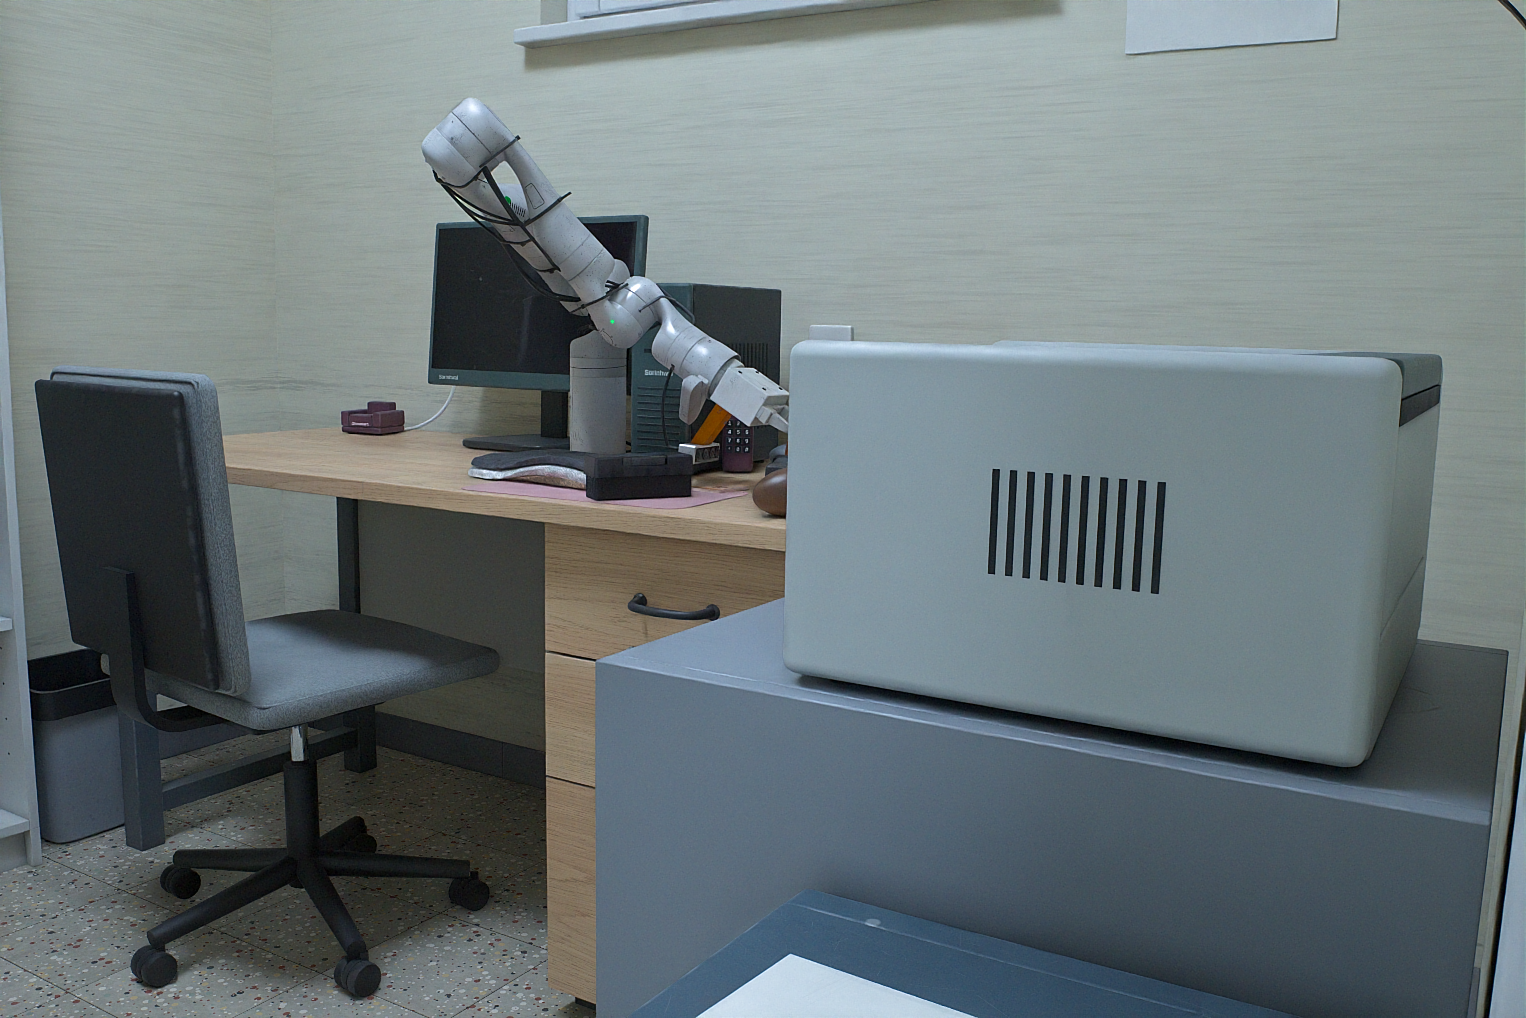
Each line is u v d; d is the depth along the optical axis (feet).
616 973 3.407
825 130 7.287
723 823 3.171
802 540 3.062
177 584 5.550
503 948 6.624
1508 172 5.593
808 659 3.090
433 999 6.098
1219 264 6.276
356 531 8.894
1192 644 2.617
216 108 9.210
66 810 7.685
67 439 5.937
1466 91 5.641
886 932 2.775
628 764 3.305
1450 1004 2.357
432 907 7.066
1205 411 2.553
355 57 9.111
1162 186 6.373
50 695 7.479
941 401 2.841
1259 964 2.534
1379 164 5.859
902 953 2.681
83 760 7.733
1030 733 2.784
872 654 2.999
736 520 5.069
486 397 8.818
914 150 7.026
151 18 8.703
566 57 8.158
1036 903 2.768
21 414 8.203
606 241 7.280
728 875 3.181
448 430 9.035
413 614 8.719
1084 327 6.656
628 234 7.195
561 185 8.289
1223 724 2.602
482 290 7.807
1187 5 6.200
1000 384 2.767
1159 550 2.629
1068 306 6.687
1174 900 2.610
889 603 2.962
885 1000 2.374
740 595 5.157
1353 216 5.941
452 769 9.265
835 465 2.994
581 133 8.162
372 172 9.145
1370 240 5.916
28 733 7.311
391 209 9.087
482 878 7.457
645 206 7.973
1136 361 2.617
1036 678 2.799
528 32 8.086
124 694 5.902
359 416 8.416
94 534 5.946
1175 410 2.583
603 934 3.415
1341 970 2.454
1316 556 2.475
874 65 7.089
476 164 5.603
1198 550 2.590
